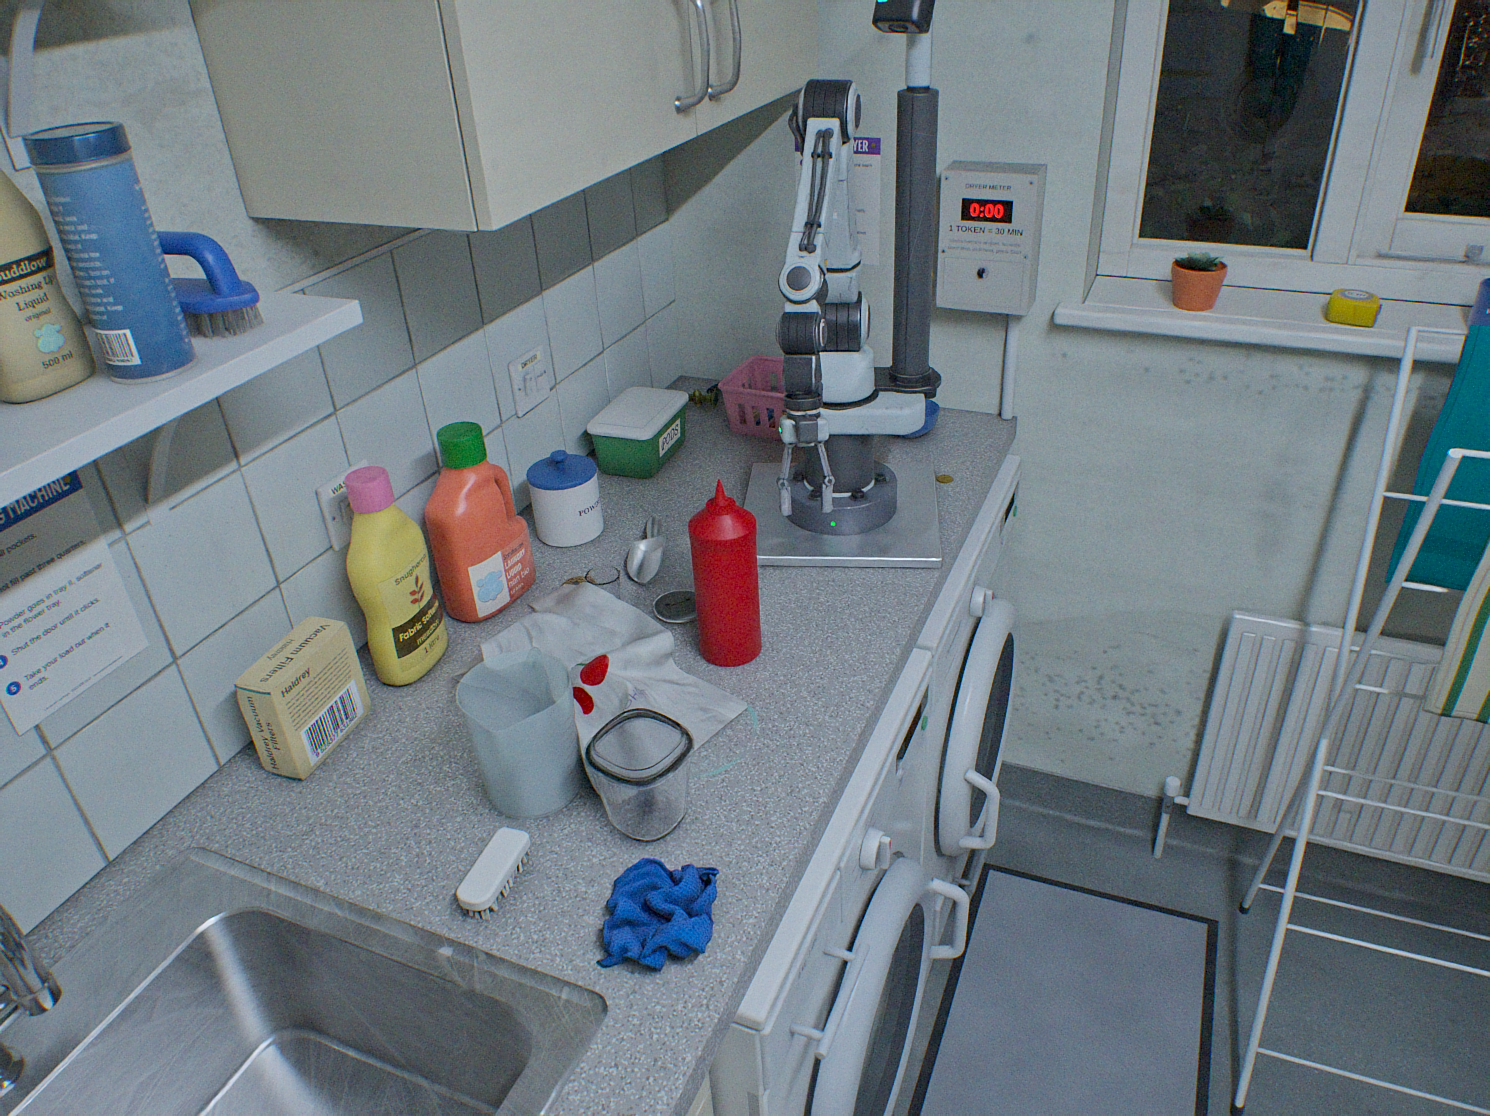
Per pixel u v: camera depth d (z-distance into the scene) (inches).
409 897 41.07
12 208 30.43
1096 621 80.66
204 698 46.27
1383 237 66.42
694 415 77.46
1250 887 78.71
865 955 44.78
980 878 85.78
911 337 58.52
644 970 37.81
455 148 38.65
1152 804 87.09
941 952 62.51
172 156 40.54
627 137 47.43
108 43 37.39
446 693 51.63
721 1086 42.05
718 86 53.51
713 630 51.32
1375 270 66.76
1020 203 64.65
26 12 31.95
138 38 38.39
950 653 61.29
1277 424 68.17
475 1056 39.41
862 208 71.62
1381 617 52.69
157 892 41.65
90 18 36.62
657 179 75.11
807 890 43.49
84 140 29.44
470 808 44.99
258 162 42.52
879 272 73.49
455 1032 39.19
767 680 51.33
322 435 50.11
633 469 69.06
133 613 42.16
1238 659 74.48
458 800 45.43
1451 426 57.34
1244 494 71.31
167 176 40.50
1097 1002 75.52
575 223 66.61
